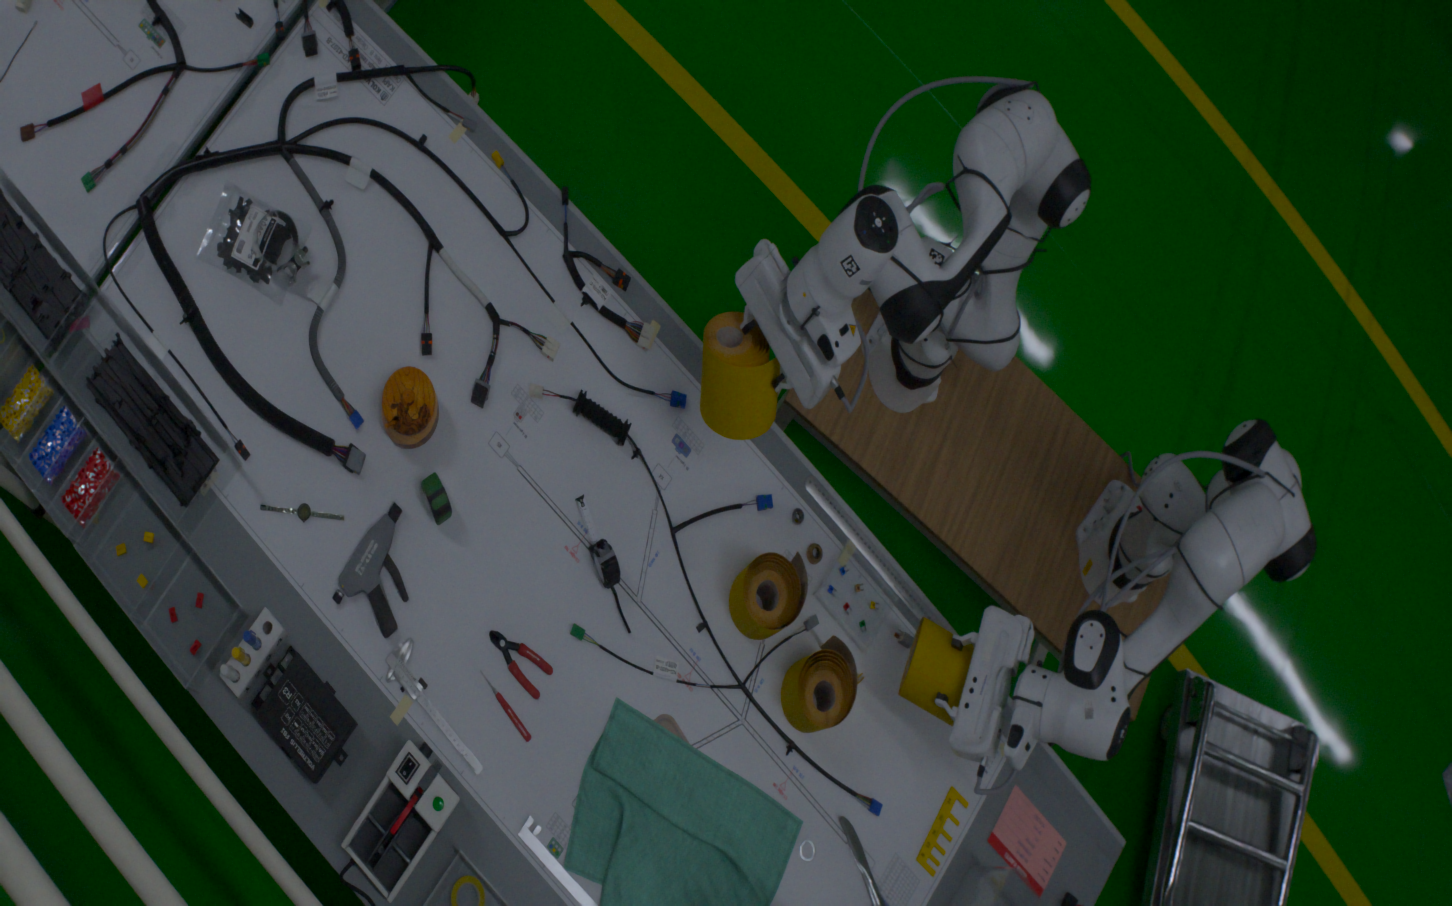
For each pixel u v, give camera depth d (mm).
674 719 2052
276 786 2046
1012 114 1567
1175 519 1898
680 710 2057
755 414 1774
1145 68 3233
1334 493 3035
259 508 2116
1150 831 2906
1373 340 3105
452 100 2226
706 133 3196
